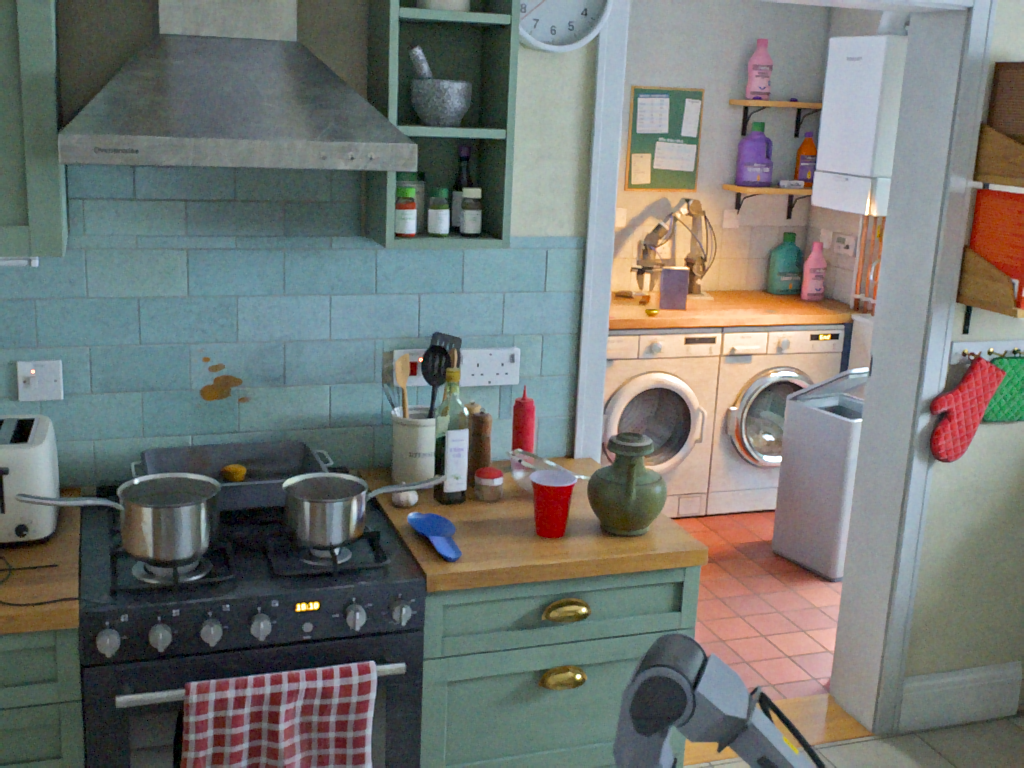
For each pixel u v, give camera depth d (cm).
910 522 328.3
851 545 352.5
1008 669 355.4
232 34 218.8
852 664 352.3
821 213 553.5
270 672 210.5
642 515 235.0
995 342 322.5
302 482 227.6
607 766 242.8
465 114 259.9
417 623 218.3
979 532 339.5
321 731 209.3
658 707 107.6
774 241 560.8
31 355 243.0
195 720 200.3
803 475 460.1
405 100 254.8
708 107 533.2
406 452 259.4
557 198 272.5
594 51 266.8
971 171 305.9
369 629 215.4
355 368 266.2
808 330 510.4
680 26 519.3
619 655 237.0
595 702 238.8
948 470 330.2
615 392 487.6
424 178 252.6
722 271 555.7
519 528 240.8
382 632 216.6
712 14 522.8
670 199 538.3
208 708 200.7
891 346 329.0
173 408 255.1
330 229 256.7
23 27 199.7
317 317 260.6
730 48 529.6
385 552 223.9
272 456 258.3
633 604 236.0
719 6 523.0
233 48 216.6
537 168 269.1
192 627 204.3
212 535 212.1
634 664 239.6
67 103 234.0
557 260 275.8
